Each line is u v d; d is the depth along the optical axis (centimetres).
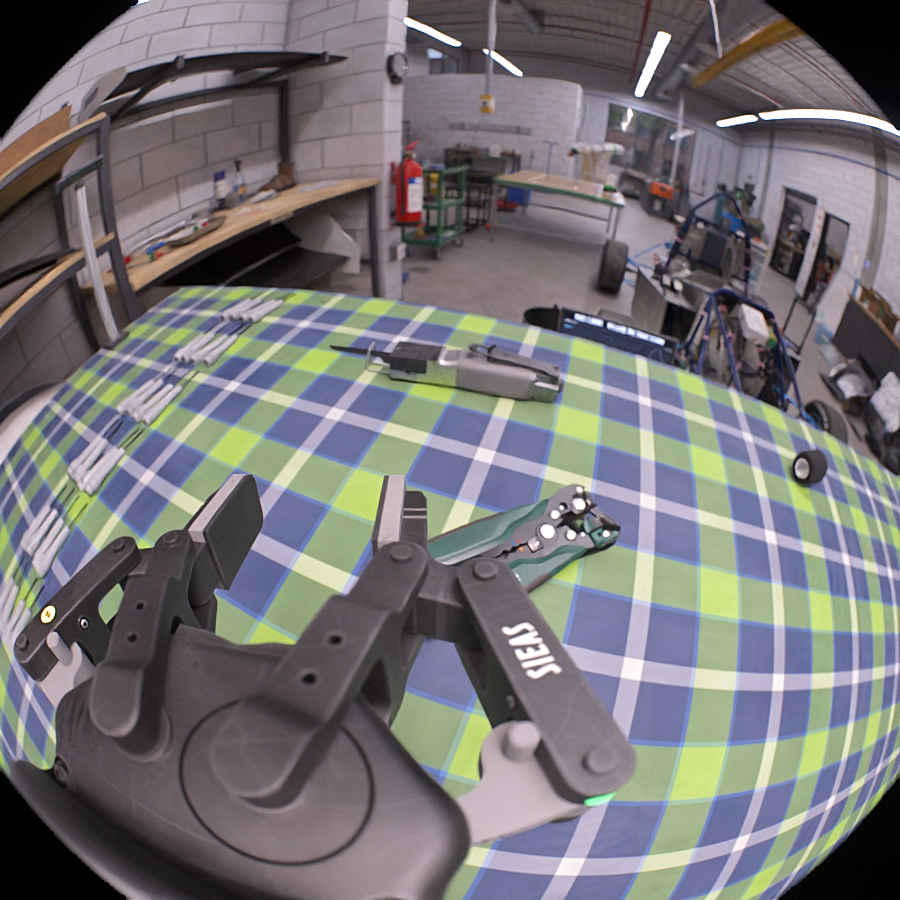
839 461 42.3
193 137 103.4
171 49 45.7
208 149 116.7
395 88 133.0
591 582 30.5
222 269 141.3
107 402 45.0
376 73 119.3
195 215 123.0
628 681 24.3
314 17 86.8
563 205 605.4
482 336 56.5
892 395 165.8
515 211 509.0
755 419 47.5
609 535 31.2
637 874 11.4
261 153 150.0
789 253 578.6
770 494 37.3
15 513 27.8
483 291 272.3
